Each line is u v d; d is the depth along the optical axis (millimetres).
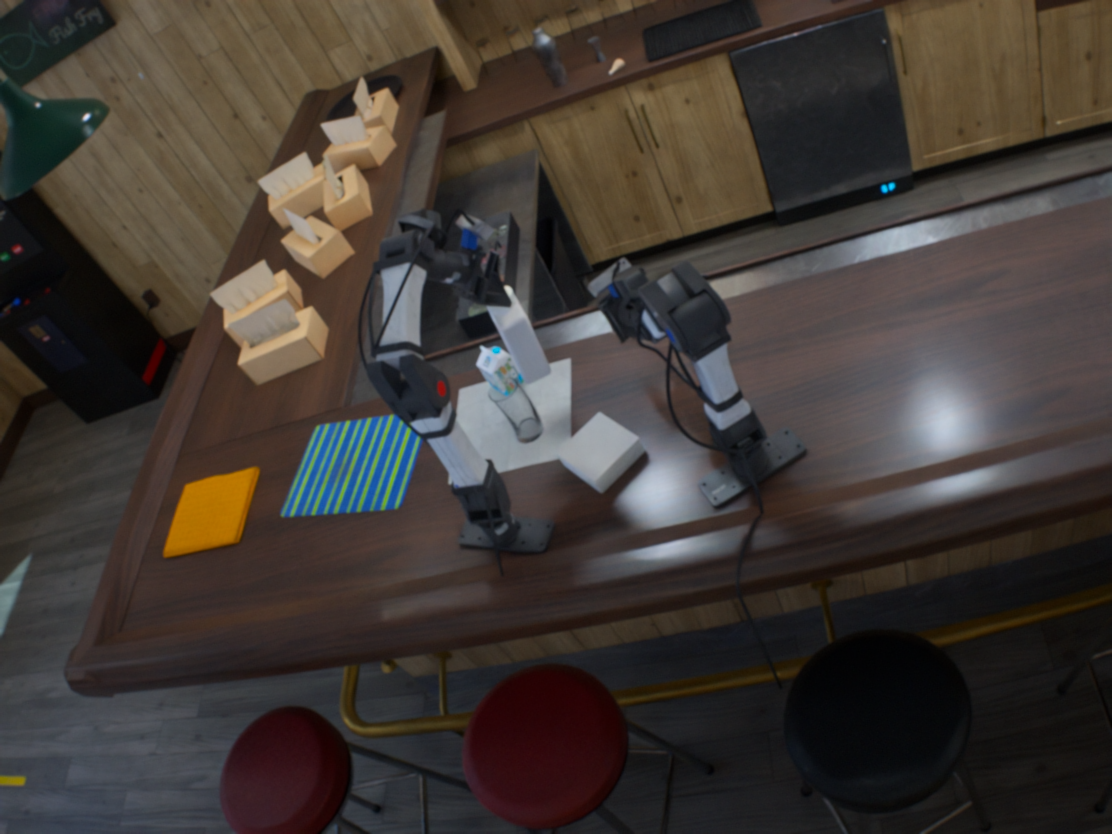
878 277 1732
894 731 1440
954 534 1315
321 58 3652
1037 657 2086
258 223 3052
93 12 3365
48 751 3293
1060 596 2160
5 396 5210
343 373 2254
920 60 2979
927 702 1448
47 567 4164
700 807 2215
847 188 3402
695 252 3707
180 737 3074
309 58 3650
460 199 3239
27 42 3444
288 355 2319
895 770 1394
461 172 3425
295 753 1913
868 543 1354
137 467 4393
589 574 1512
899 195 3439
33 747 3344
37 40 3441
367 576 1758
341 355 2312
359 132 2958
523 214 2994
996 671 2115
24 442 5188
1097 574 2148
